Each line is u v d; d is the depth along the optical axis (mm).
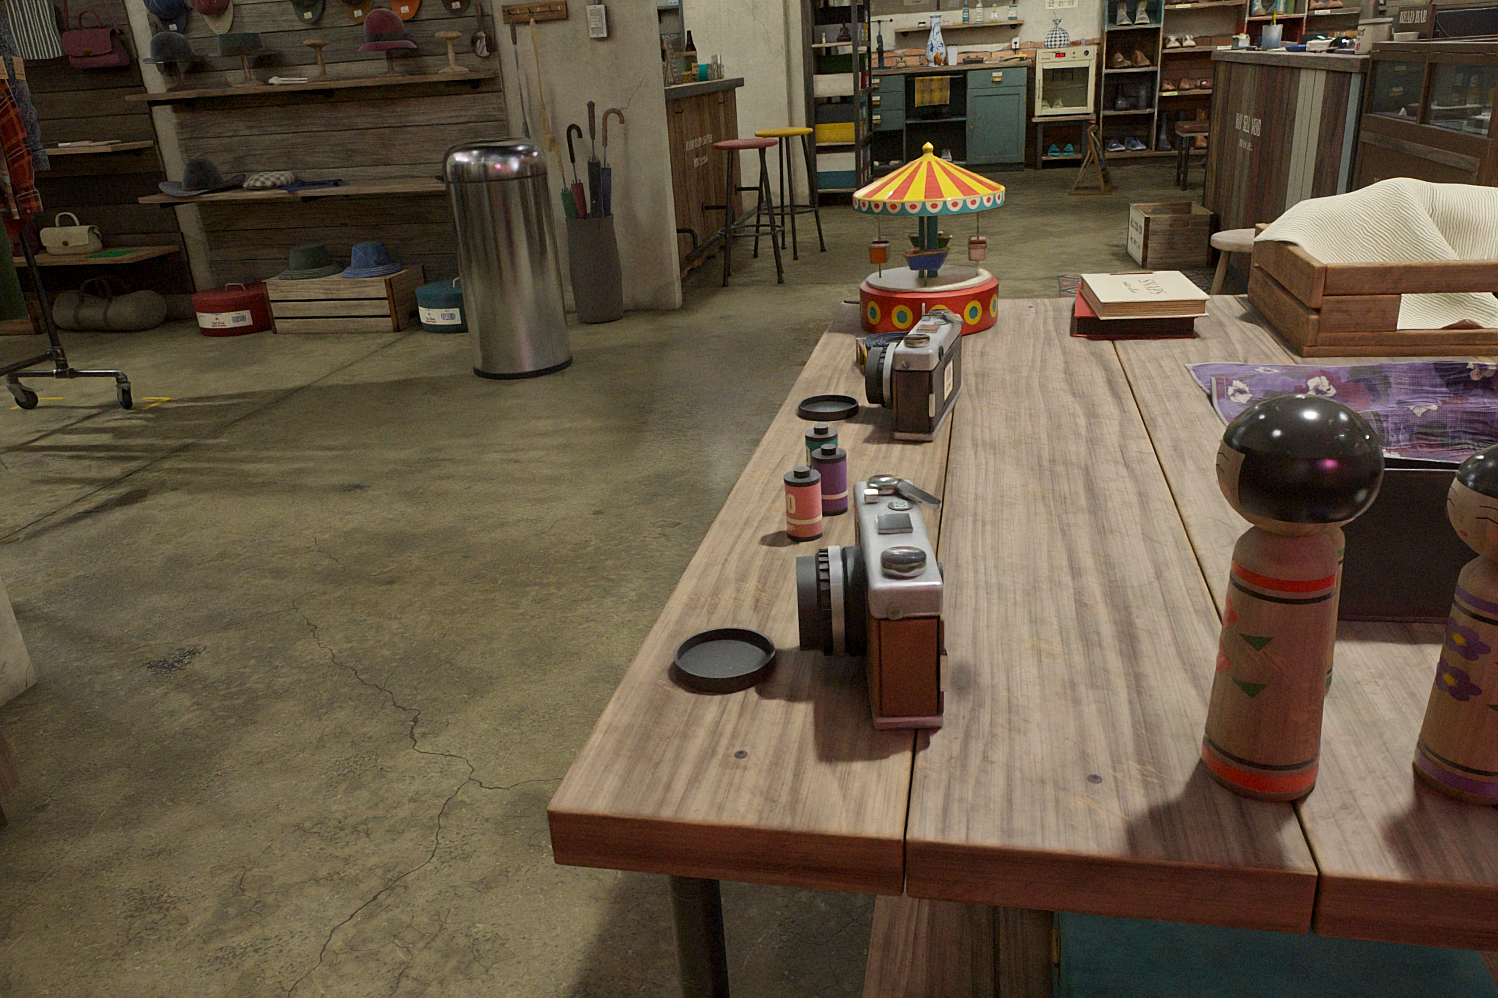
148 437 3574
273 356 4546
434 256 5038
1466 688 443
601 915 1432
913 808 474
